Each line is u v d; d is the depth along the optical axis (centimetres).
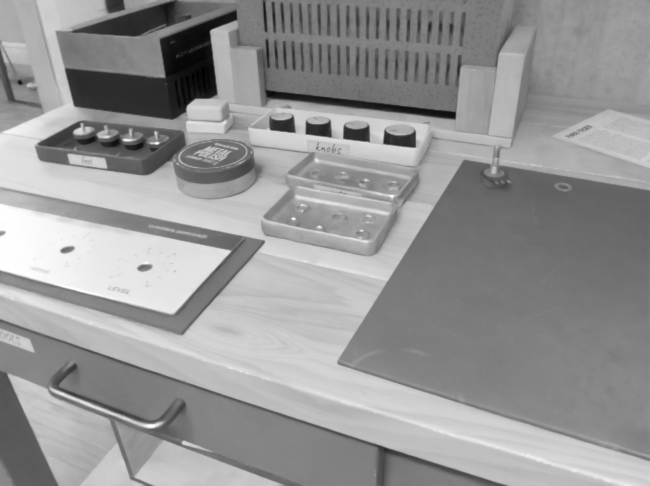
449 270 43.7
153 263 45.1
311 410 35.0
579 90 79.5
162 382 43.7
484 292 41.2
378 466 38.9
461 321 38.6
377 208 51.2
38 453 75.8
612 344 36.3
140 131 67.3
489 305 40.0
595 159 61.0
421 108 72.0
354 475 40.1
